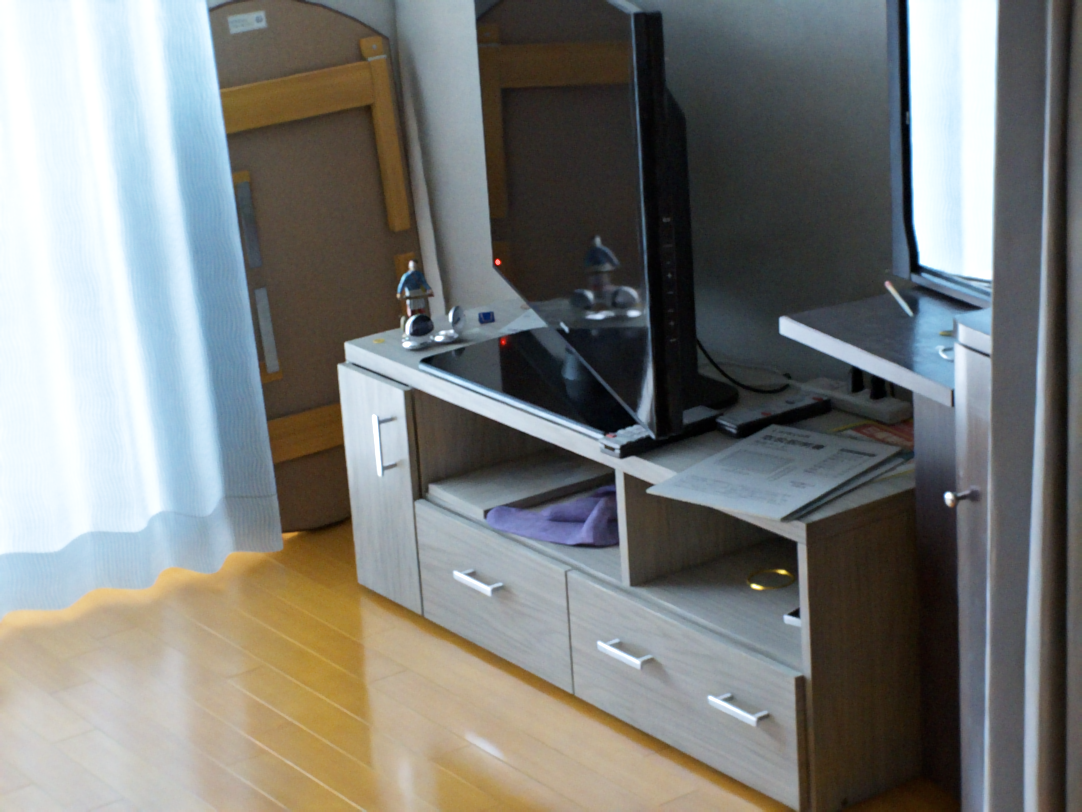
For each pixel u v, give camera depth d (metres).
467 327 4.406
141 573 4.495
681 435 3.821
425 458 4.273
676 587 3.858
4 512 4.398
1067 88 2.448
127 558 4.488
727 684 3.695
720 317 4.214
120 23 4.271
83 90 4.288
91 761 3.944
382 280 4.783
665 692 3.823
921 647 3.581
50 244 4.332
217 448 4.568
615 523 4.089
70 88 4.236
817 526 3.510
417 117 4.798
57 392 4.393
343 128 4.707
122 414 4.408
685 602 3.805
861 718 3.637
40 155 4.286
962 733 3.119
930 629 3.553
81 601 4.524
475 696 4.071
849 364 3.986
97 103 4.331
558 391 4.013
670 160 3.608
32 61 4.236
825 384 3.933
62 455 4.415
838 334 3.215
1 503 4.393
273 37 4.613
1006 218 2.548
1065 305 2.508
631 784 3.765
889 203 3.830
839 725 3.616
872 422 3.846
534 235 4.168
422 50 4.732
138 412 4.482
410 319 4.282
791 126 3.965
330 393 4.746
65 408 4.413
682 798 3.715
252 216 4.596
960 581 3.058
